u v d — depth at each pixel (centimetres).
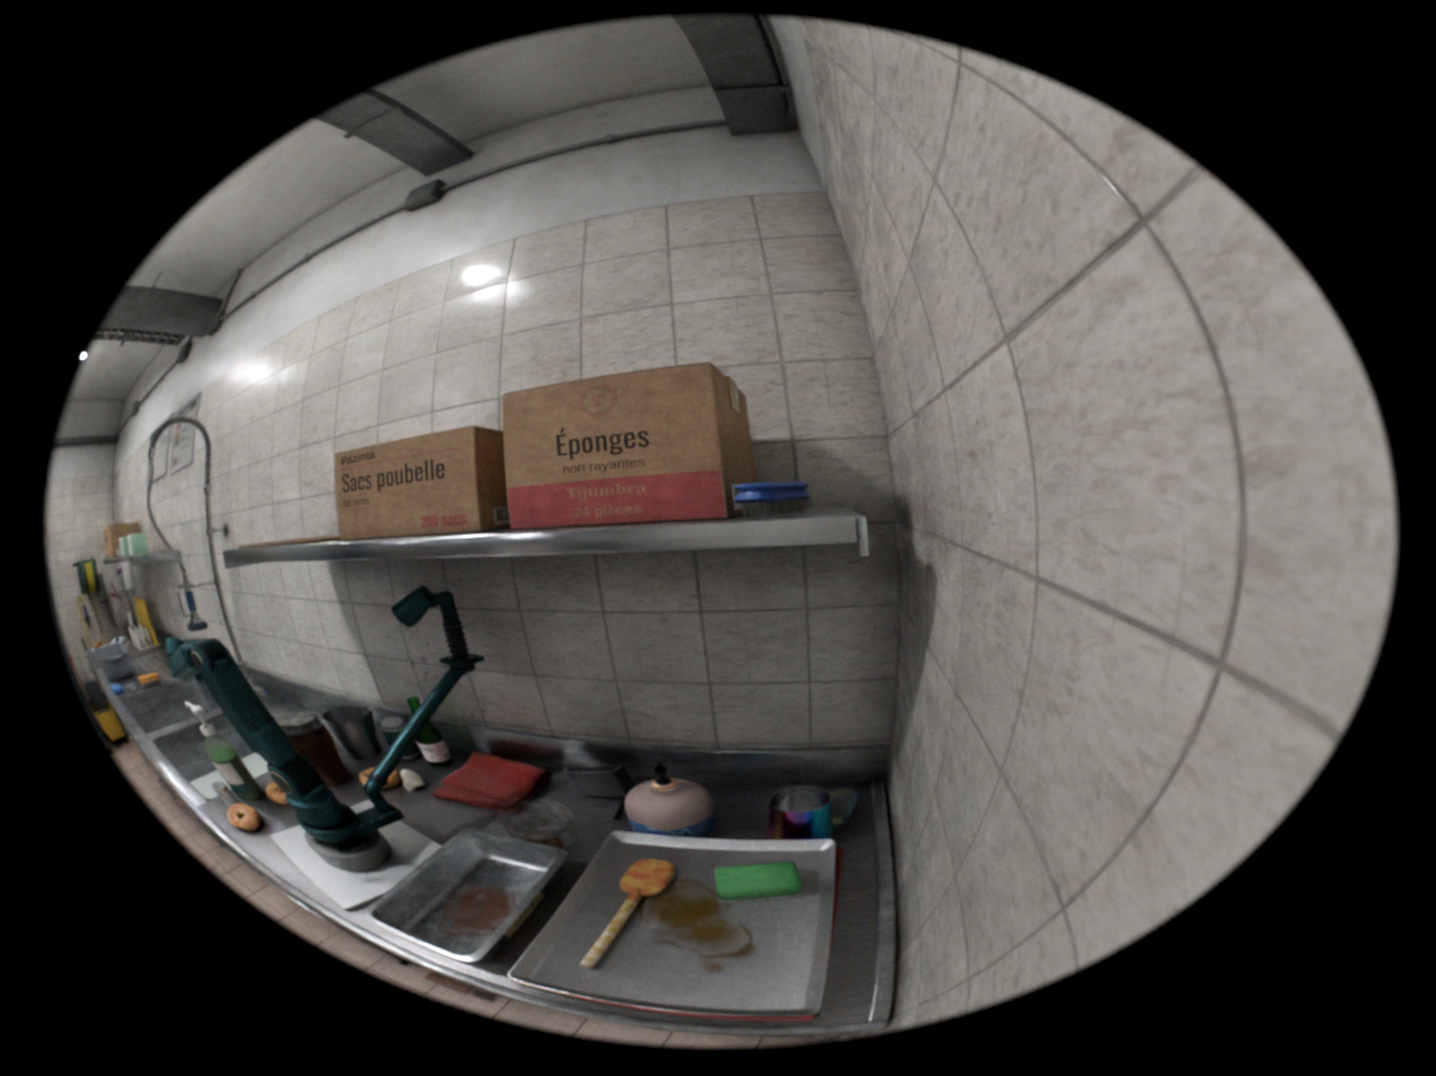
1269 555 6.4
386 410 86.4
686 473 52.1
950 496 40.2
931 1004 10.0
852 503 74.4
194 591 113.9
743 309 73.5
